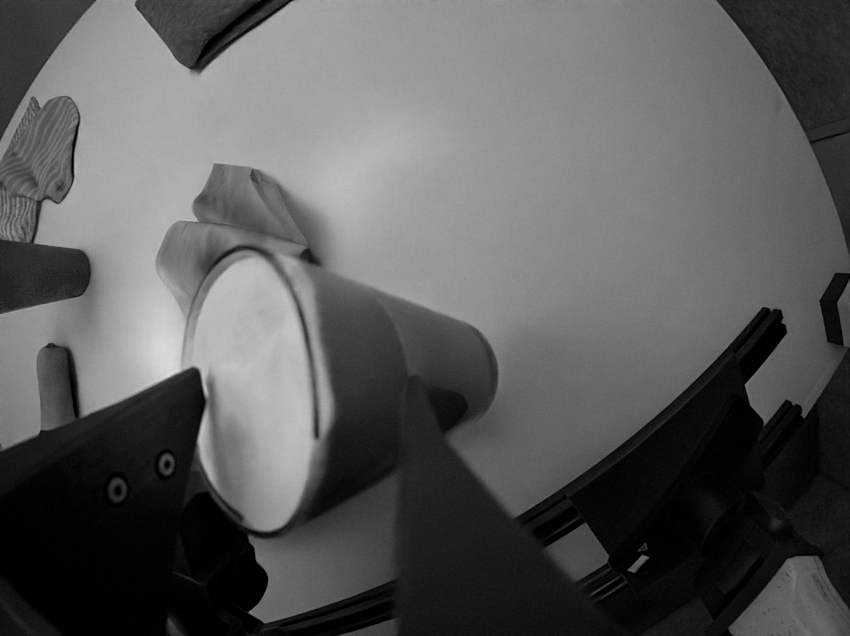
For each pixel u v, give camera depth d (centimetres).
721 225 26.0
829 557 66.5
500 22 24.5
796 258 25.7
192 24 21.7
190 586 12.3
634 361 28.1
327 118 26.4
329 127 26.5
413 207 27.2
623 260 27.0
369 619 29.7
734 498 19.3
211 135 26.8
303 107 26.3
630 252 26.9
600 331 27.9
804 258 25.6
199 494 13.4
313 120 26.5
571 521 27.2
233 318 8.7
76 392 31.2
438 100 25.9
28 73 23.0
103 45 25.0
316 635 30.6
